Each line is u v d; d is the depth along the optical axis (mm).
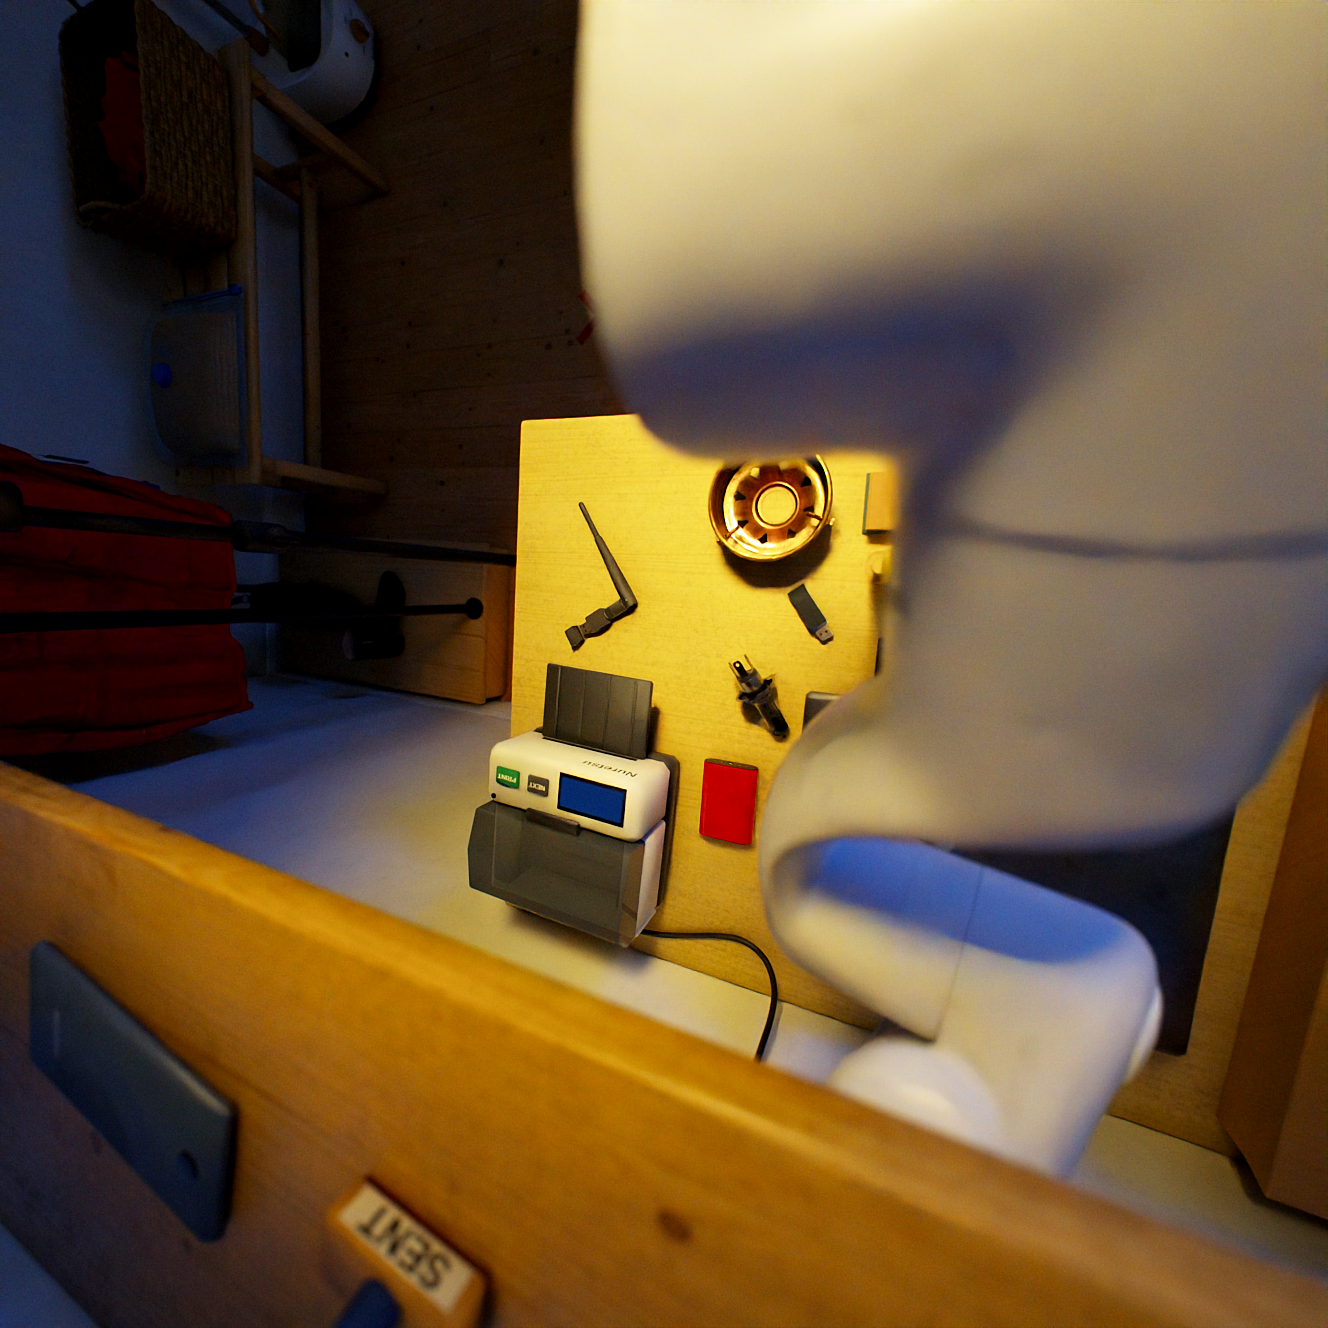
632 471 592
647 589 599
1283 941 407
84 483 929
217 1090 233
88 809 277
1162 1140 464
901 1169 129
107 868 252
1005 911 215
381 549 863
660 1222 152
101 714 972
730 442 116
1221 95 59
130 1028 247
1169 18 58
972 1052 204
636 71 85
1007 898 219
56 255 1410
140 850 243
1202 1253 116
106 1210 289
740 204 82
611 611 603
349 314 1872
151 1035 246
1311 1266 380
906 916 223
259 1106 223
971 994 206
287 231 1885
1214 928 439
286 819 922
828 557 524
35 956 271
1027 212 69
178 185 1280
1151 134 62
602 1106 156
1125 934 206
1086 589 93
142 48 1199
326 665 1904
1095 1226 120
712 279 89
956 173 70
